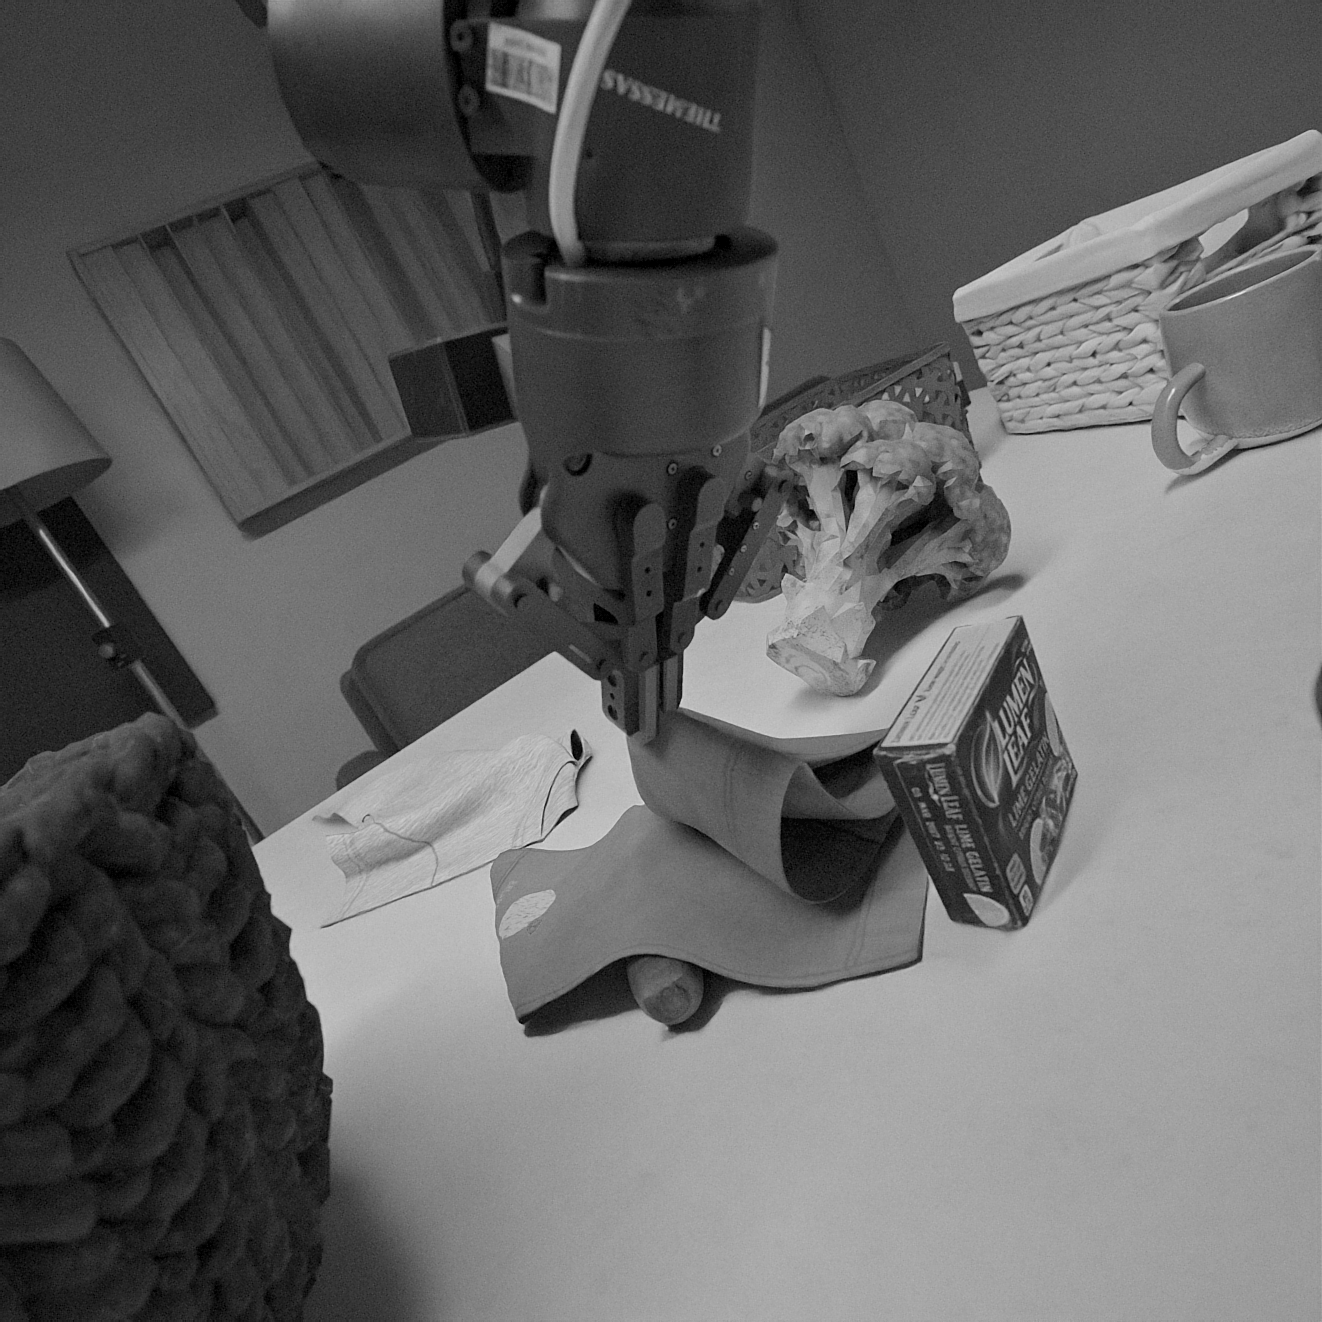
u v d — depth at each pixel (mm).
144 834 201
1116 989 247
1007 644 303
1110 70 2002
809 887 340
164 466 1905
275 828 2055
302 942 558
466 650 1635
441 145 213
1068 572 502
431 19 195
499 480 2242
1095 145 2111
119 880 195
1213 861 270
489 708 854
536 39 190
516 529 257
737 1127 267
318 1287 291
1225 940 244
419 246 2010
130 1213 180
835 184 2648
